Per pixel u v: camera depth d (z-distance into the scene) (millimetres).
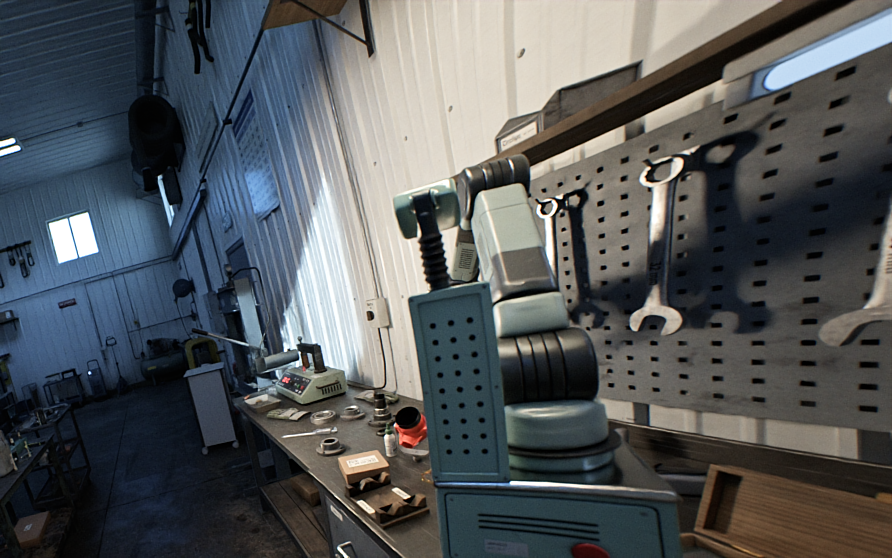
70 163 8978
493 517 567
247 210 3593
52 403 10190
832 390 681
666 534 463
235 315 3295
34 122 6827
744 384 746
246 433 2764
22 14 4454
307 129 2124
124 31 5169
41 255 9908
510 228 610
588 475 508
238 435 4722
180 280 8133
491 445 546
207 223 5409
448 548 624
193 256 7247
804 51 554
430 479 1038
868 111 613
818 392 691
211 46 3167
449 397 567
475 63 1088
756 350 725
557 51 916
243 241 3946
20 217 9734
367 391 2028
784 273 684
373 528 916
